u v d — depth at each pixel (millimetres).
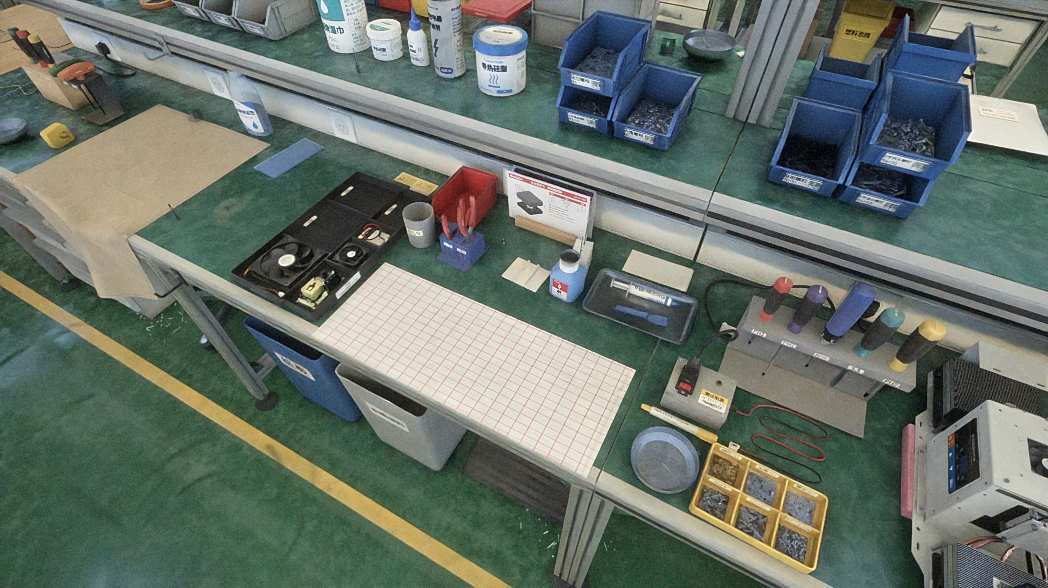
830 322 808
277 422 1783
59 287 2182
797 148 848
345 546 1520
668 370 994
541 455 896
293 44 1163
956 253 722
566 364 1002
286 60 1111
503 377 982
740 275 1154
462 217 1081
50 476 1656
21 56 1966
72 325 2060
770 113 923
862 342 804
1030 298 692
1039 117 963
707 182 829
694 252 1174
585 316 1082
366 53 1134
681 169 852
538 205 1203
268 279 1130
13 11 2248
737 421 924
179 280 1241
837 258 787
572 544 1153
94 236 1261
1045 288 679
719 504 816
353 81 1049
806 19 802
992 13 2402
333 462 1690
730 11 3480
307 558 1499
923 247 730
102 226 1265
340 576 1468
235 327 2056
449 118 983
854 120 831
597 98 977
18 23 2163
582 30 884
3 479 1649
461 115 965
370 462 1690
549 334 1050
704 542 812
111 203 1322
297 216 1292
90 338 2018
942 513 749
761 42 865
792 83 1048
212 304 2135
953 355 1019
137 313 2101
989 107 942
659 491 814
